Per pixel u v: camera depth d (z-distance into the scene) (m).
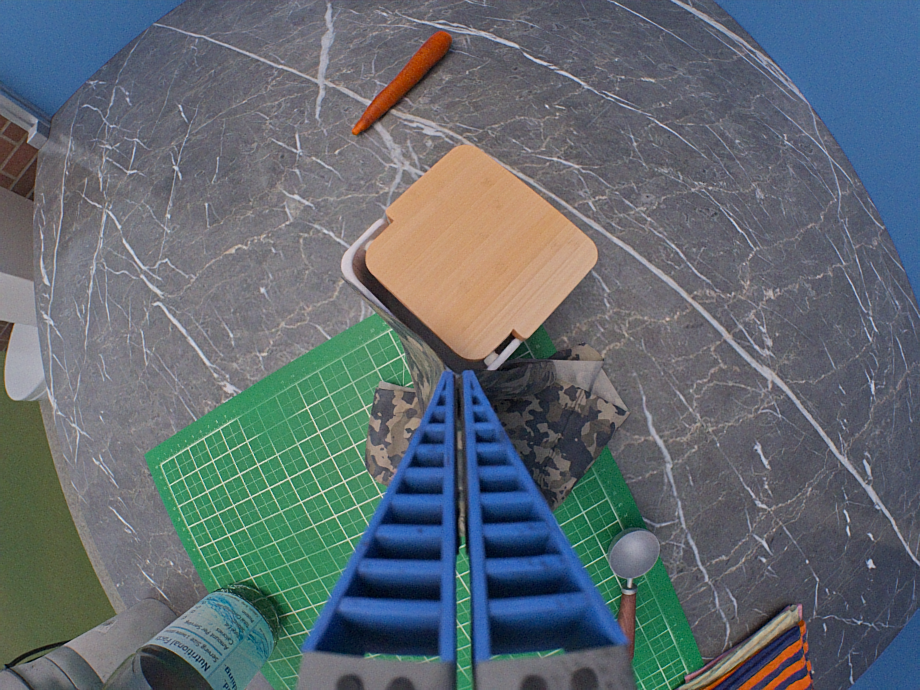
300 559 0.323
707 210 0.337
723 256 0.330
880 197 0.304
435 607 0.063
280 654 0.312
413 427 0.321
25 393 0.747
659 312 0.329
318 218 0.361
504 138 0.358
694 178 0.341
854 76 0.246
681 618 0.290
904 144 0.227
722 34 0.362
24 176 0.648
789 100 0.345
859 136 0.291
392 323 0.207
